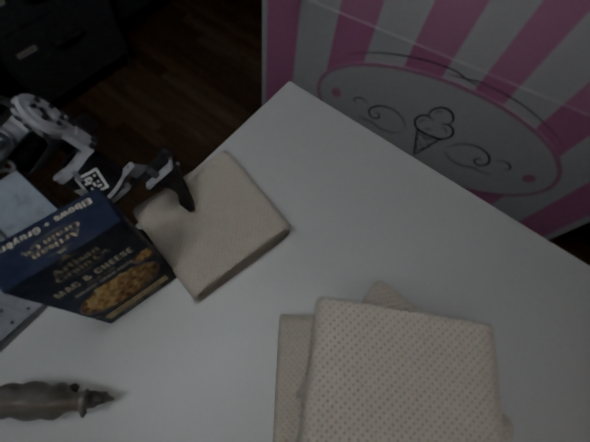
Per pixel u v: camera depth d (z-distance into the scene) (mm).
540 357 479
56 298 317
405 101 840
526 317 501
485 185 941
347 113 966
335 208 551
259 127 607
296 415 384
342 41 788
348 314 294
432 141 903
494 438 270
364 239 533
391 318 296
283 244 519
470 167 914
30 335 441
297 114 626
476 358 291
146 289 442
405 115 875
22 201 770
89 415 410
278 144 595
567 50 595
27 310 668
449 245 540
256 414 424
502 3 584
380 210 556
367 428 263
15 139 325
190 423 414
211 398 427
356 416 265
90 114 1456
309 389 274
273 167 574
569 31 571
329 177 575
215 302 476
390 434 264
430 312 493
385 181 580
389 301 402
